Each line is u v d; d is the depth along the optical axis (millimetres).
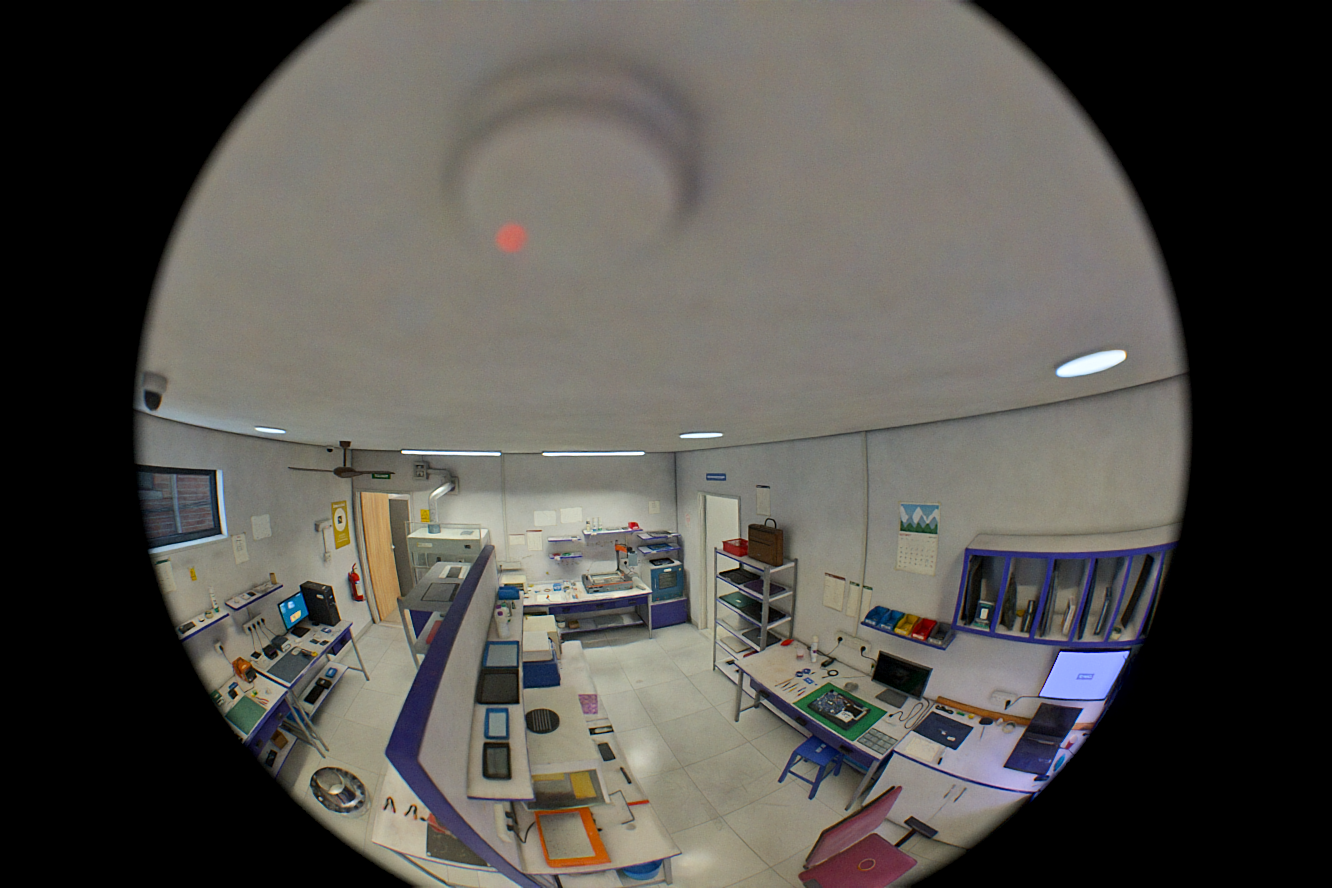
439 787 275
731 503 4261
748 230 169
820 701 1409
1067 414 658
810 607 2241
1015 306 183
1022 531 855
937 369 442
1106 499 381
